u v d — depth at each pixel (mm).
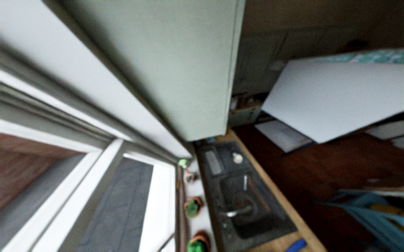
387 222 669
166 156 563
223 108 432
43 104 186
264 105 1614
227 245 535
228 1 177
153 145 461
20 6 116
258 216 708
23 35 133
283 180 1379
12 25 125
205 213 538
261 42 1130
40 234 156
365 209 752
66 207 181
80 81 192
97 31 171
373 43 1594
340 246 901
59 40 144
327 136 954
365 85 660
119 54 203
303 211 1109
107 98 233
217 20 194
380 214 680
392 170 1354
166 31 191
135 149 363
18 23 125
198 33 204
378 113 650
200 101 365
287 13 1177
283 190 1285
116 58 207
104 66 182
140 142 374
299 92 1055
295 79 1049
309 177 1379
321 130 984
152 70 242
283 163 1575
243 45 1113
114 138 330
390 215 637
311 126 1058
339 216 1052
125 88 224
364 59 1191
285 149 1574
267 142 1947
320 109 934
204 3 172
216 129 584
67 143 235
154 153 484
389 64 563
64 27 136
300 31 1120
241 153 996
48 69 167
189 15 180
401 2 1321
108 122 267
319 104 928
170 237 395
